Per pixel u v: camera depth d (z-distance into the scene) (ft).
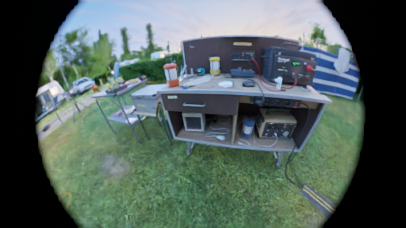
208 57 2.884
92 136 4.689
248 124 2.413
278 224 1.388
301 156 2.717
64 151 3.495
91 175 2.619
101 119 6.457
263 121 2.263
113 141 4.278
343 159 1.892
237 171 2.826
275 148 2.216
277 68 1.725
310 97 1.311
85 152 3.620
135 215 1.819
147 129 4.980
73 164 2.888
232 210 1.922
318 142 2.910
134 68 12.774
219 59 2.606
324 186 1.614
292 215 1.432
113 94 2.858
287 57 1.542
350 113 3.687
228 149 3.580
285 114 2.326
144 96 3.020
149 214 1.909
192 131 3.124
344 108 4.401
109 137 4.600
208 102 2.010
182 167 3.137
